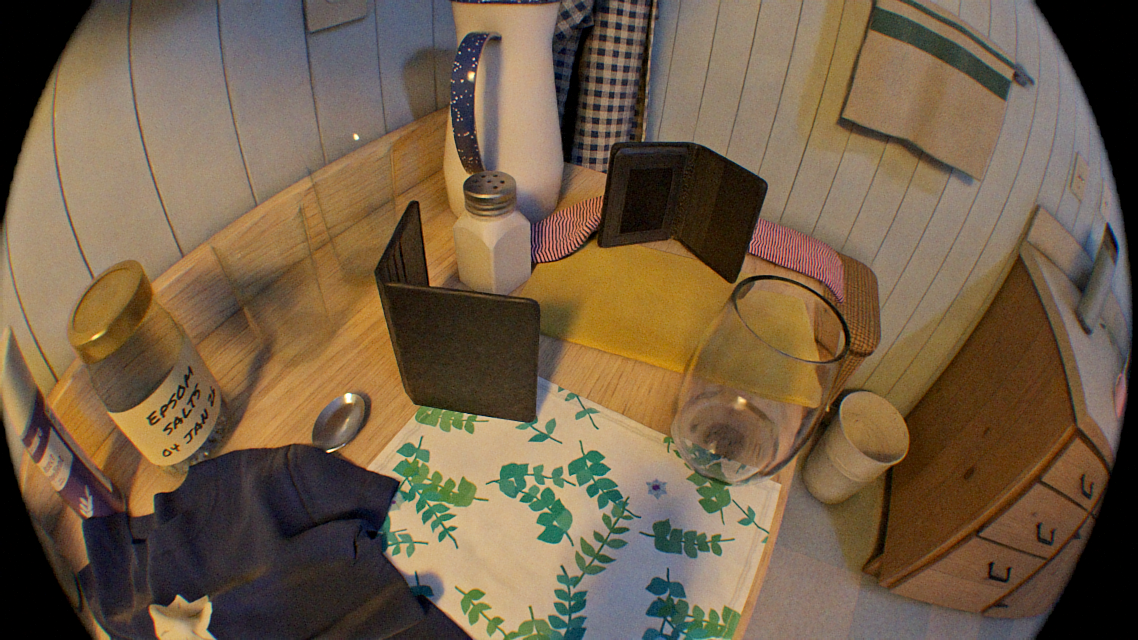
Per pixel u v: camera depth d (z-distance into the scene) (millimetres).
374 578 215
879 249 933
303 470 247
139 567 171
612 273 416
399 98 457
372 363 327
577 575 231
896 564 806
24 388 101
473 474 271
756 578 230
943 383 966
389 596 198
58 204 157
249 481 234
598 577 230
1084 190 451
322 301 370
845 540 1031
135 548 176
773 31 774
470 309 236
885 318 1019
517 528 249
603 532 250
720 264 419
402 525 243
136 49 172
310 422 285
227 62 260
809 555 1008
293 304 364
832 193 923
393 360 331
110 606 127
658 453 290
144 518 204
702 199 417
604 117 656
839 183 900
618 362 345
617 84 632
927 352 995
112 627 111
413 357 268
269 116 325
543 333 359
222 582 190
